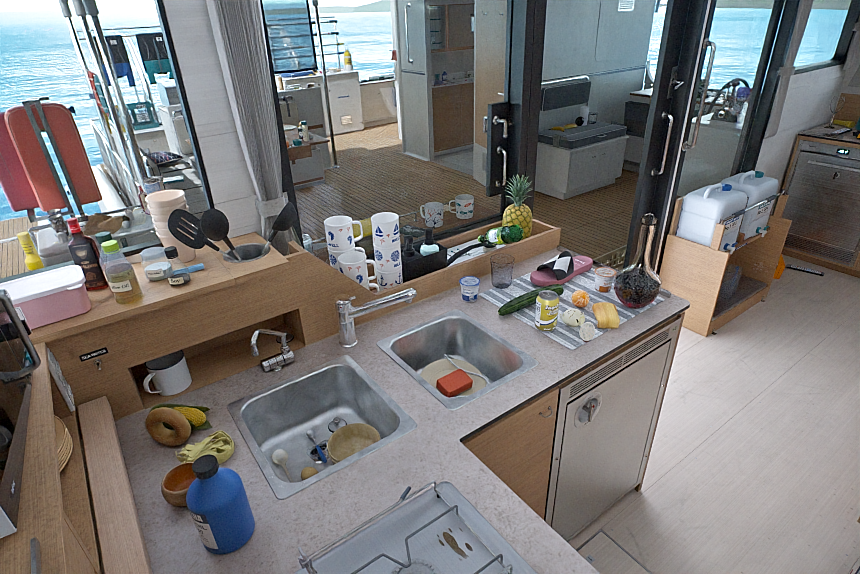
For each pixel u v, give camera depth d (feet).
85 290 3.703
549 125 17.562
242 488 3.039
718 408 8.152
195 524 2.974
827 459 7.187
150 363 4.395
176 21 3.976
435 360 5.404
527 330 5.044
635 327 5.022
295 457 4.363
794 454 7.288
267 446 4.465
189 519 3.298
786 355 9.265
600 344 4.798
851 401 8.174
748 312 10.547
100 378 3.927
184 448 3.698
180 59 4.090
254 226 4.983
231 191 4.725
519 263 6.325
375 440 4.302
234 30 4.144
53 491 2.392
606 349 4.727
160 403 4.037
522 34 6.037
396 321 5.272
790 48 9.720
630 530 6.351
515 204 6.528
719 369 8.992
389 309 5.395
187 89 4.199
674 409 8.170
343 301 4.634
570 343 4.808
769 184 9.768
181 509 3.367
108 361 3.913
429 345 5.290
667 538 6.238
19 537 2.184
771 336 9.789
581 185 16.805
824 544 6.088
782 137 11.277
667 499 6.720
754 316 10.410
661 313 5.224
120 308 3.784
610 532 6.337
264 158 4.668
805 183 11.753
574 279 5.892
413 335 5.116
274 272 4.341
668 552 6.080
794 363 9.059
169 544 3.147
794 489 6.777
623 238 13.971
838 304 10.688
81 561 2.404
